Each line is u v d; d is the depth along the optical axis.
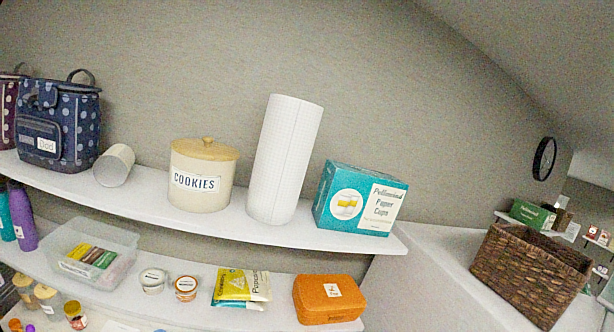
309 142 0.423
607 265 1.172
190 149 0.369
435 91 0.649
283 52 0.523
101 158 0.333
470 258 0.522
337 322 0.543
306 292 0.550
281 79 0.542
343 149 0.634
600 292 1.142
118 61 0.429
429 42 0.597
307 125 0.402
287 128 0.391
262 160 0.416
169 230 0.585
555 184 1.091
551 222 0.733
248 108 0.544
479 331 0.302
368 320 0.648
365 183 0.469
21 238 0.306
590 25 0.237
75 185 0.307
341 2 0.513
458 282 0.394
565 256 0.373
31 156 0.277
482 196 0.854
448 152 0.730
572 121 0.719
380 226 0.508
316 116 0.411
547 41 0.396
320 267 0.743
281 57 0.526
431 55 0.610
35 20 0.302
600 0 0.164
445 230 0.720
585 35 0.273
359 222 0.494
